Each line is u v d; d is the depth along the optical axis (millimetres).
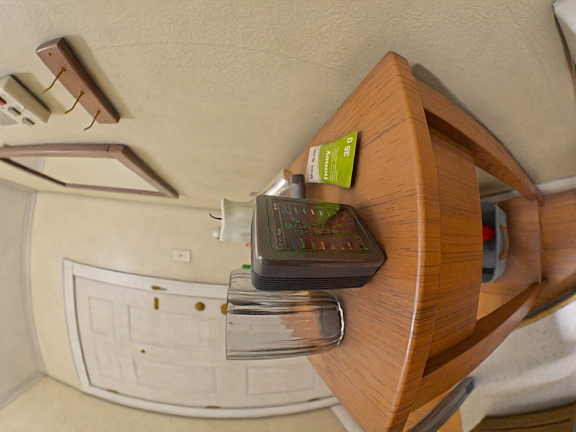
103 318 890
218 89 214
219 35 136
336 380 149
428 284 95
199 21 117
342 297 170
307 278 119
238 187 682
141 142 342
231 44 148
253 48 155
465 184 165
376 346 115
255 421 987
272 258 103
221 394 1021
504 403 212
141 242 1054
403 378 85
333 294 187
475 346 125
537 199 300
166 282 1049
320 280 123
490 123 194
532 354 212
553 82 76
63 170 434
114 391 774
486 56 103
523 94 119
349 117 189
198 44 143
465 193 162
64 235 874
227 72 186
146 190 721
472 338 140
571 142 130
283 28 132
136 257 1031
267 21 124
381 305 121
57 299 779
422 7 86
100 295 912
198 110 256
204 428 824
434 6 81
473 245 157
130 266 1010
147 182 557
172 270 1087
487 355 134
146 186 655
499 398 236
